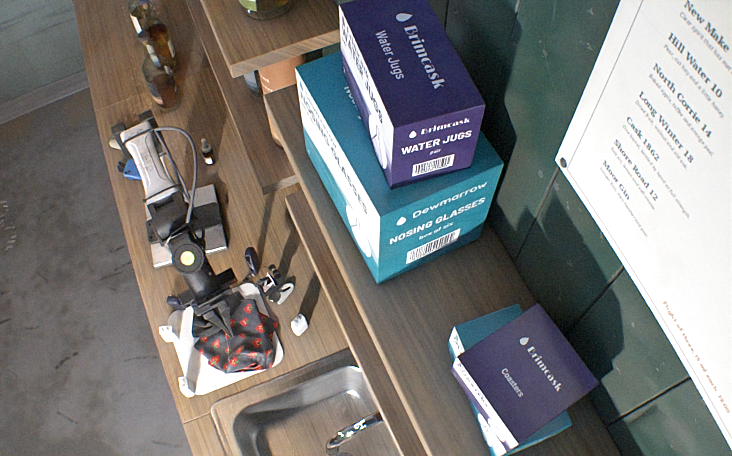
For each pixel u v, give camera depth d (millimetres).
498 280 747
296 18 1048
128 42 1964
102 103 1842
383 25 581
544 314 600
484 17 596
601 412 664
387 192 611
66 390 2330
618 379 602
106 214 2710
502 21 567
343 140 640
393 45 569
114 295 2528
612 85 430
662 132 396
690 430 499
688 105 361
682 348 456
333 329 1510
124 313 2491
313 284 1565
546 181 607
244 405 1418
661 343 505
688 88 356
